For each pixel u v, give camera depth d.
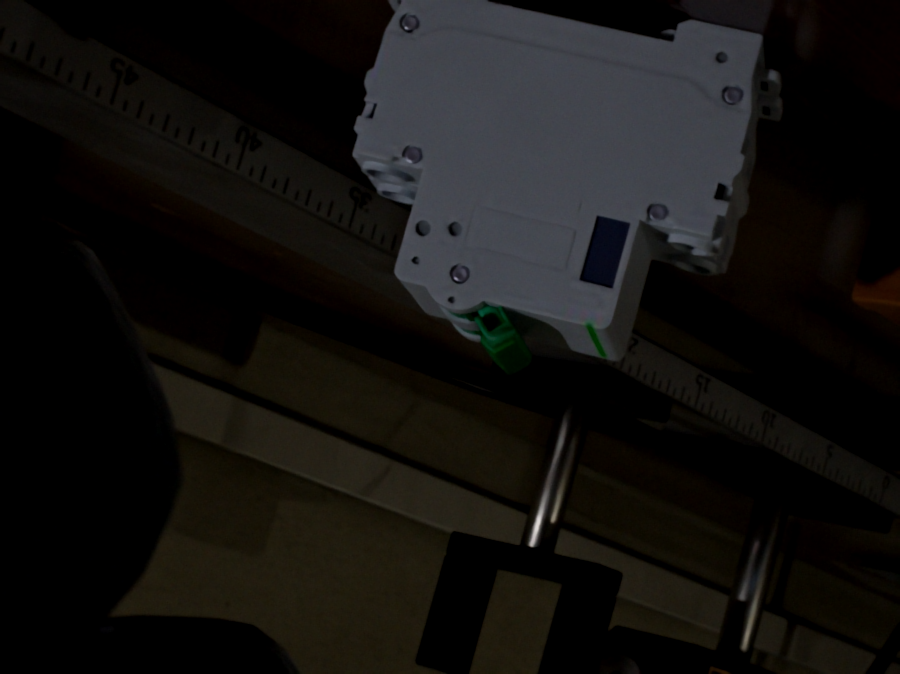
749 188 0.609
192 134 0.619
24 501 0.079
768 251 0.675
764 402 0.864
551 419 1.181
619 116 0.482
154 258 0.982
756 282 0.721
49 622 0.080
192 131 0.619
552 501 0.802
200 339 1.136
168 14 0.599
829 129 0.535
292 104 0.659
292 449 1.174
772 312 0.760
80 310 0.083
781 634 1.575
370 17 0.550
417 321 0.987
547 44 0.487
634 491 1.445
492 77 0.488
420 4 0.493
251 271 0.978
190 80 0.665
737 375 0.898
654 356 0.802
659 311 0.813
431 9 0.493
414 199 0.512
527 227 0.480
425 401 1.276
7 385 0.079
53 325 0.081
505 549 0.803
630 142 0.480
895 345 0.757
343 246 0.695
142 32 0.625
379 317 1.005
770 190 0.605
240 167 0.635
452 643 0.807
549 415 1.120
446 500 1.275
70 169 0.860
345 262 0.722
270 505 1.190
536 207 0.481
